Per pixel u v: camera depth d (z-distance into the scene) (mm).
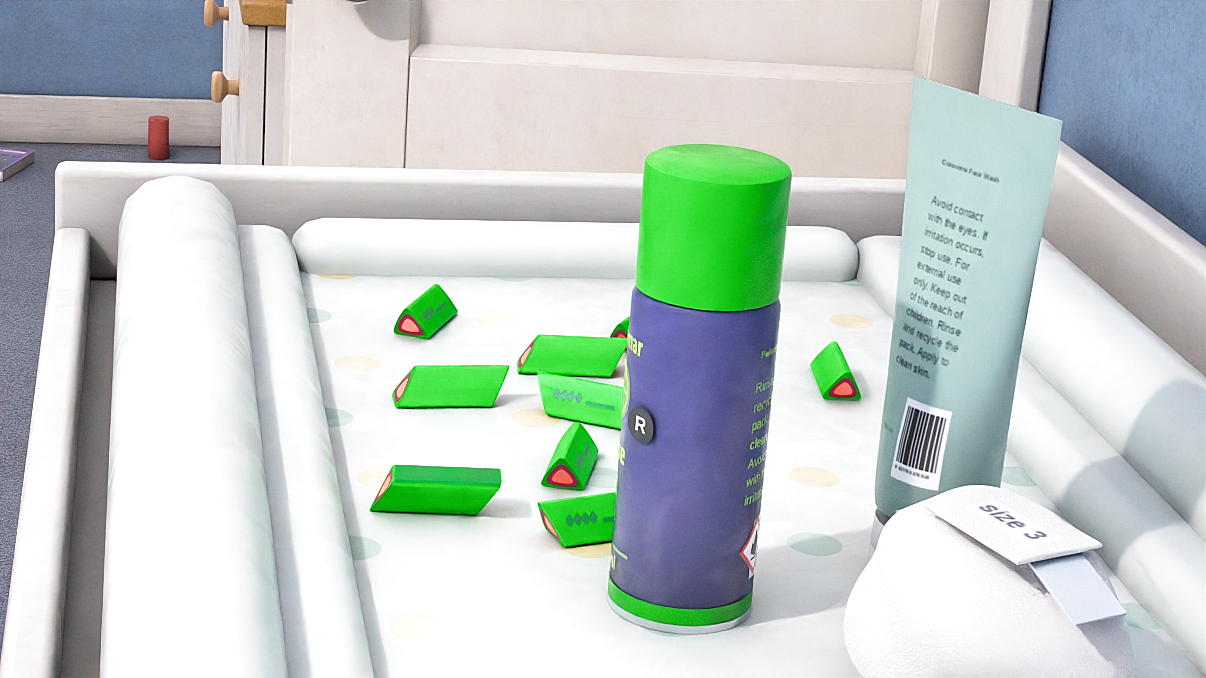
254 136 2393
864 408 1066
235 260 1094
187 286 1016
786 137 1448
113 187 1211
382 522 911
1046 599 764
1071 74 1321
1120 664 759
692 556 830
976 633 759
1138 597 893
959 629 760
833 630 850
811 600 873
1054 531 780
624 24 1428
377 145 1431
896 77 1445
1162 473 948
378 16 1405
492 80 1423
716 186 787
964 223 850
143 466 838
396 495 912
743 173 797
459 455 980
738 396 813
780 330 1161
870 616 796
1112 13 1266
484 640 823
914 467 867
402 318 1106
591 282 1211
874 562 809
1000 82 1385
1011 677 758
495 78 1423
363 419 1011
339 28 1406
